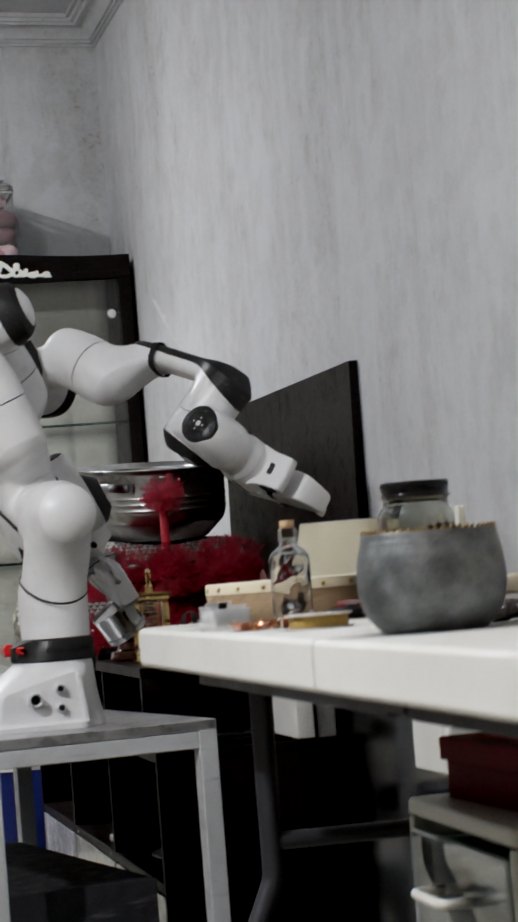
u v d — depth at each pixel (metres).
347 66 4.686
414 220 4.300
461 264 4.040
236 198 5.793
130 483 5.564
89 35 7.764
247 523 5.810
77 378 4.386
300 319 5.221
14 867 4.162
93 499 4.110
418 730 3.026
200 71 6.121
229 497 6.012
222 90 5.869
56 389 4.494
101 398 4.381
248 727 4.244
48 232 7.708
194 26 6.159
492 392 3.921
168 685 4.220
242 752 4.127
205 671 2.297
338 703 2.047
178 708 4.221
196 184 6.275
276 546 5.501
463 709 1.460
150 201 6.976
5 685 3.803
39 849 4.415
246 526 5.823
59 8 7.599
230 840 4.114
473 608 1.776
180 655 2.426
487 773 2.265
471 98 3.925
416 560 1.769
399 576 1.772
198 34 6.114
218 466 4.206
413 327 4.353
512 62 3.710
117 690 4.685
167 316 6.829
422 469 4.358
